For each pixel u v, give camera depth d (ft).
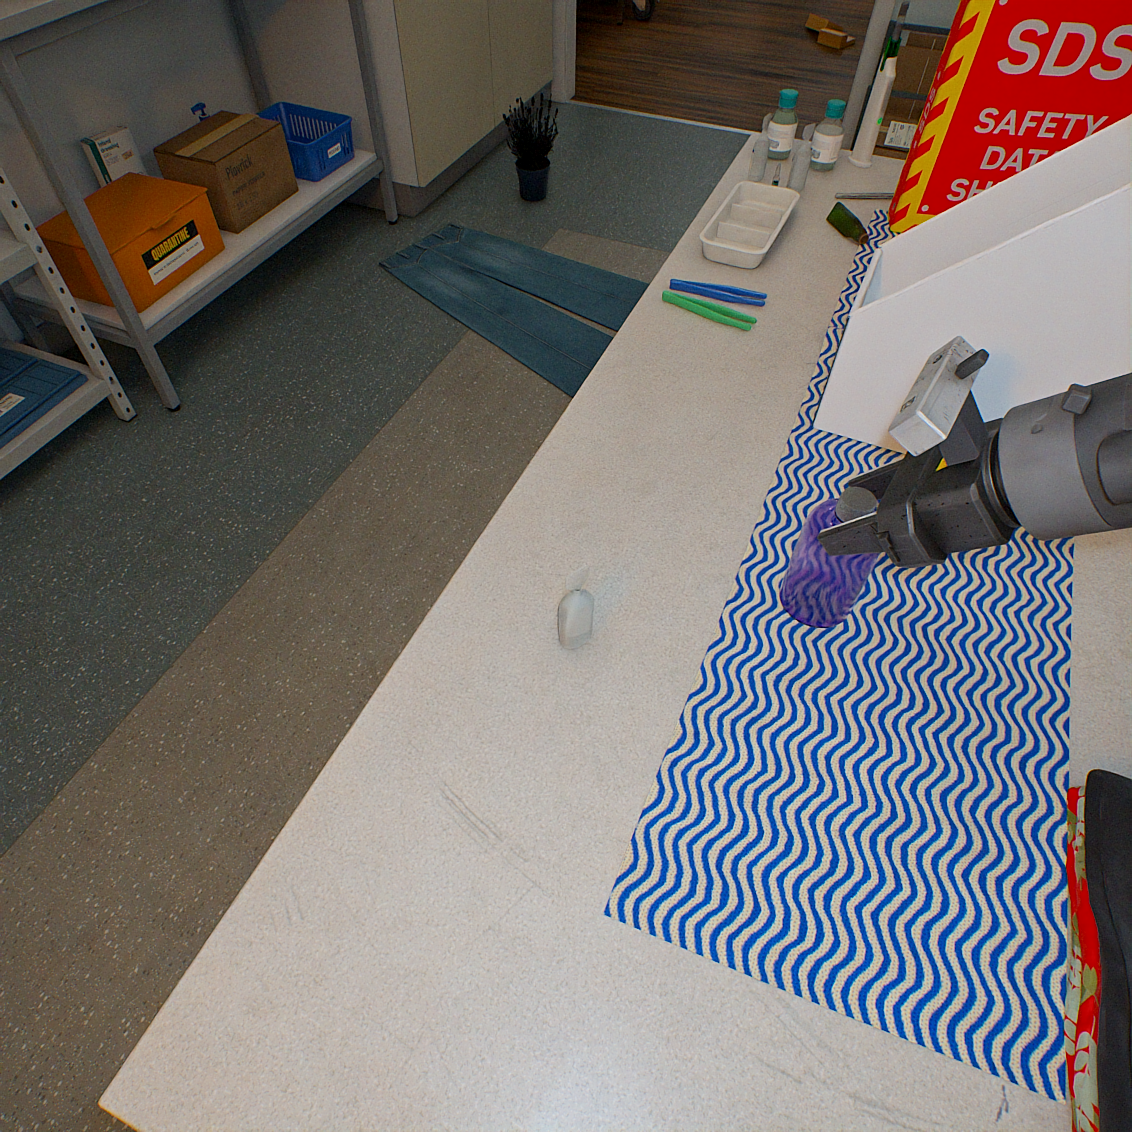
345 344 7.469
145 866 4.329
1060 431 1.435
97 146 6.825
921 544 1.648
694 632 2.172
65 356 7.348
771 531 2.410
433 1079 1.505
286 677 5.106
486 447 6.533
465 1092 1.492
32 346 7.010
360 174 8.171
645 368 2.944
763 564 2.325
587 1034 1.553
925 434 1.507
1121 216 1.885
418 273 8.247
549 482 2.553
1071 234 1.958
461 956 1.644
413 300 7.955
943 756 1.931
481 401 6.920
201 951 1.651
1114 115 3.085
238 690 5.044
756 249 3.485
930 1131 1.453
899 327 2.322
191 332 7.596
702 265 3.417
